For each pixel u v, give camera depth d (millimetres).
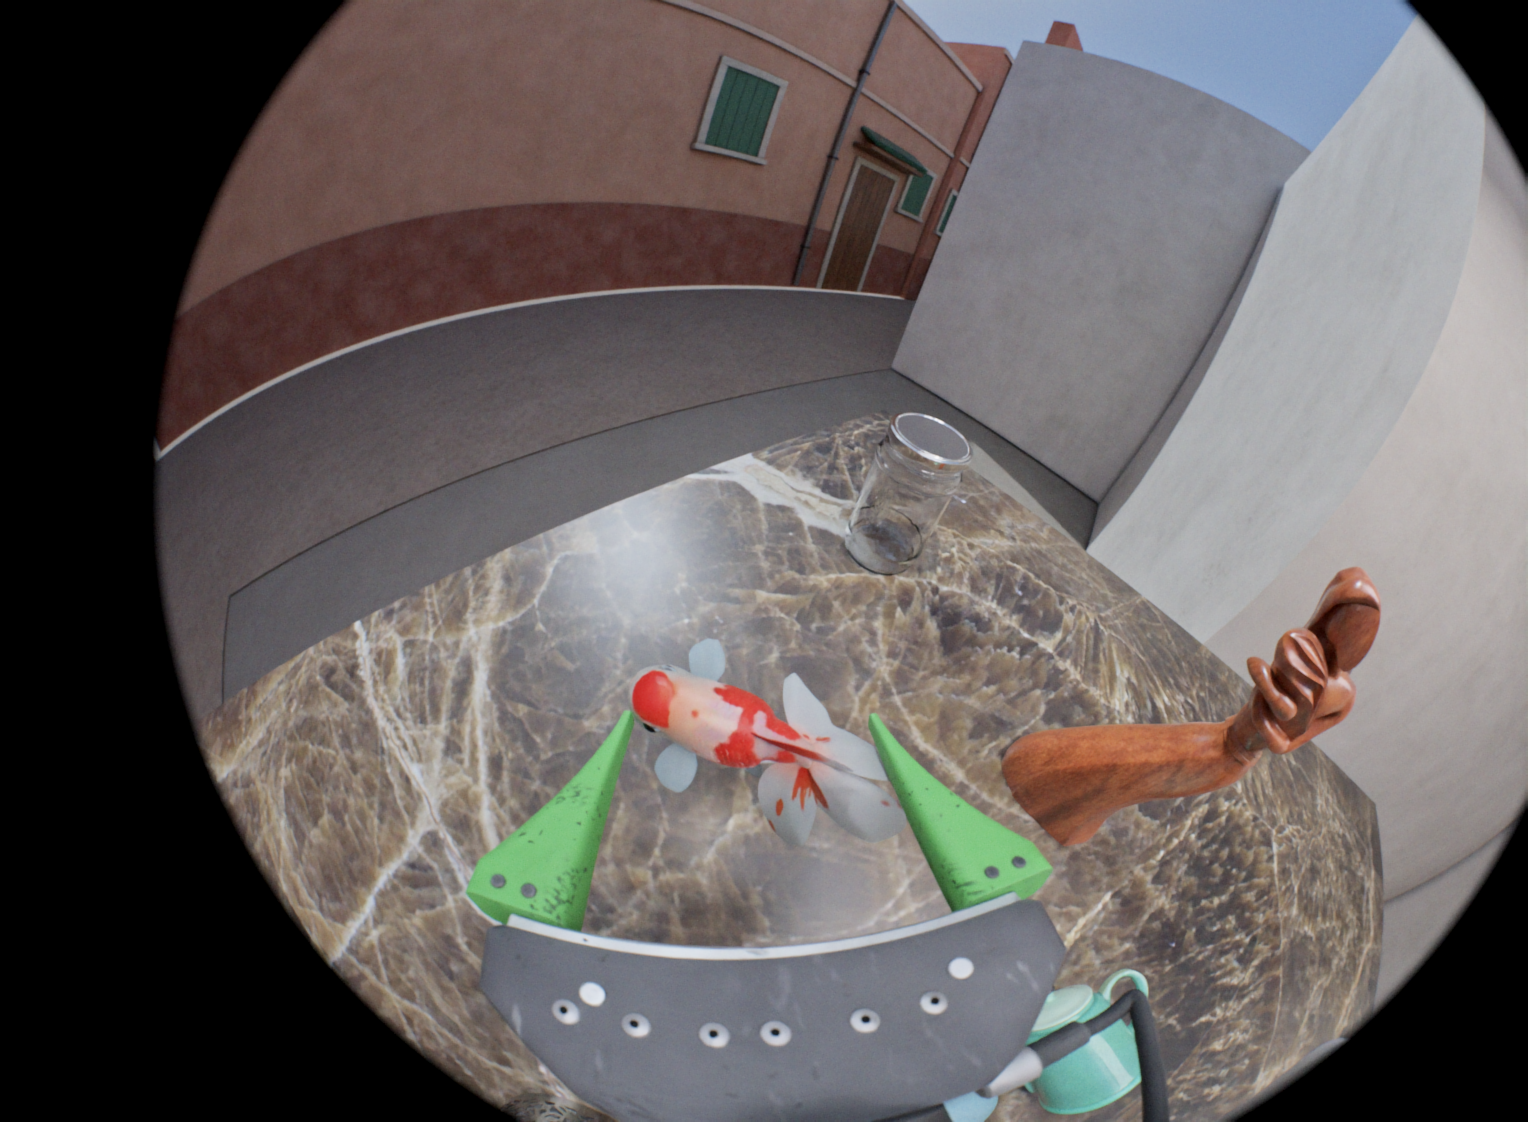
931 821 98
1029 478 2676
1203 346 1937
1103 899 189
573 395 1713
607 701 228
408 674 148
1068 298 2387
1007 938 52
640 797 187
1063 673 392
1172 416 1952
